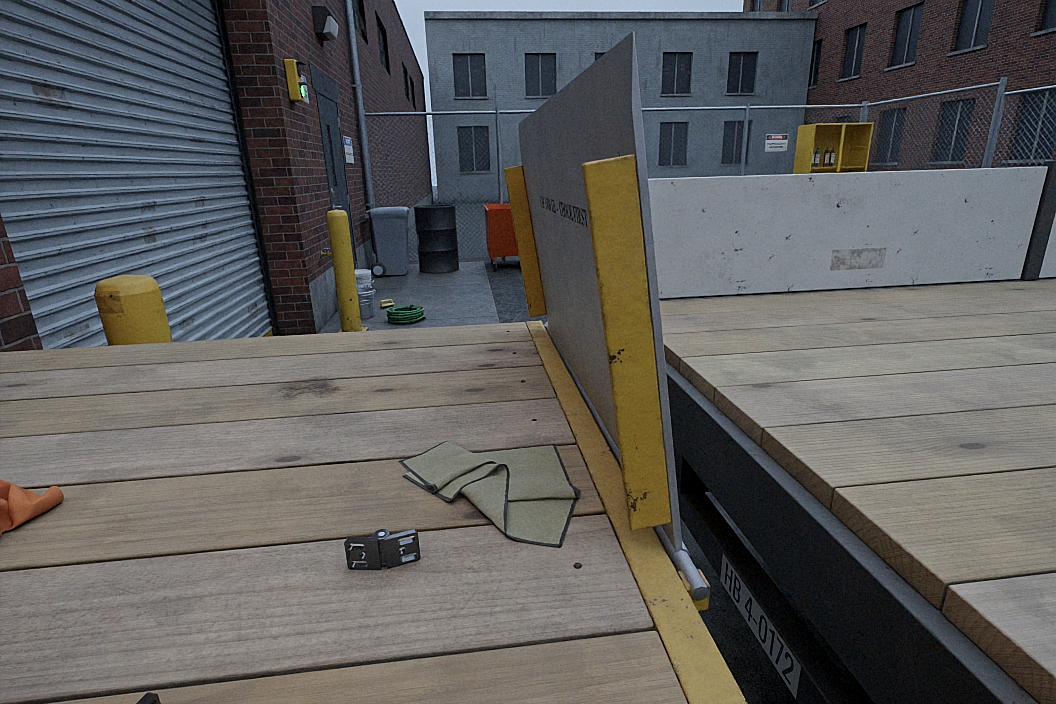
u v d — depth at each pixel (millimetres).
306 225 4731
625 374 579
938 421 974
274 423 1040
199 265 3588
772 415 1016
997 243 1997
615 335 564
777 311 1720
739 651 1578
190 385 1245
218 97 3998
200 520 753
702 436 1159
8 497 756
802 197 1858
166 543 707
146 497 811
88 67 2621
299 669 526
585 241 825
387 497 794
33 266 2212
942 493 765
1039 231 1990
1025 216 1978
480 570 644
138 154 2985
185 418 1076
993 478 797
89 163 2585
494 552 674
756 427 992
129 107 2930
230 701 491
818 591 787
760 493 933
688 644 535
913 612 617
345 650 541
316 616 584
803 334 1484
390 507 770
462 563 656
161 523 749
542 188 1166
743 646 1594
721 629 1655
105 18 2754
